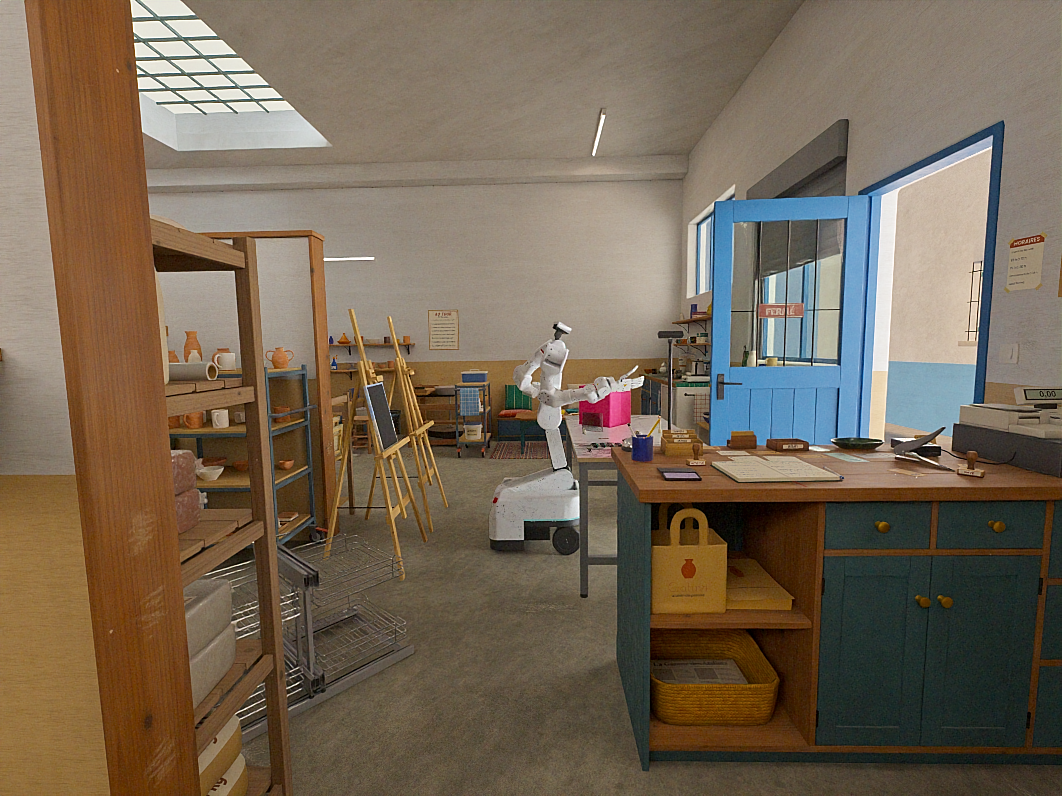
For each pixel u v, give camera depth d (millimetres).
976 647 1487
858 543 1459
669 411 2537
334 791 1499
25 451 788
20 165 744
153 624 883
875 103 2985
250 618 2478
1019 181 2092
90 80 773
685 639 1941
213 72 5399
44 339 769
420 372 7453
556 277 7255
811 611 1499
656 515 2021
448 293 7324
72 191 741
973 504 1438
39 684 828
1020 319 2095
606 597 2629
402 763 1596
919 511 1445
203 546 1161
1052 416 1660
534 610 2511
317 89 4936
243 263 1270
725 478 1538
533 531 3275
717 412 3276
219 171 6980
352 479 3994
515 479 3452
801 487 1430
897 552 1459
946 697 1506
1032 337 2045
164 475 913
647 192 7099
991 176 2220
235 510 1367
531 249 7226
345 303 7382
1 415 783
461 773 1555
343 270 7335
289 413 2983
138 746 847
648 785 1503
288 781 1440
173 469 1179
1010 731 1503
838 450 1911
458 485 4820
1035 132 2022
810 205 3103
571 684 1957
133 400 846
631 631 1722
